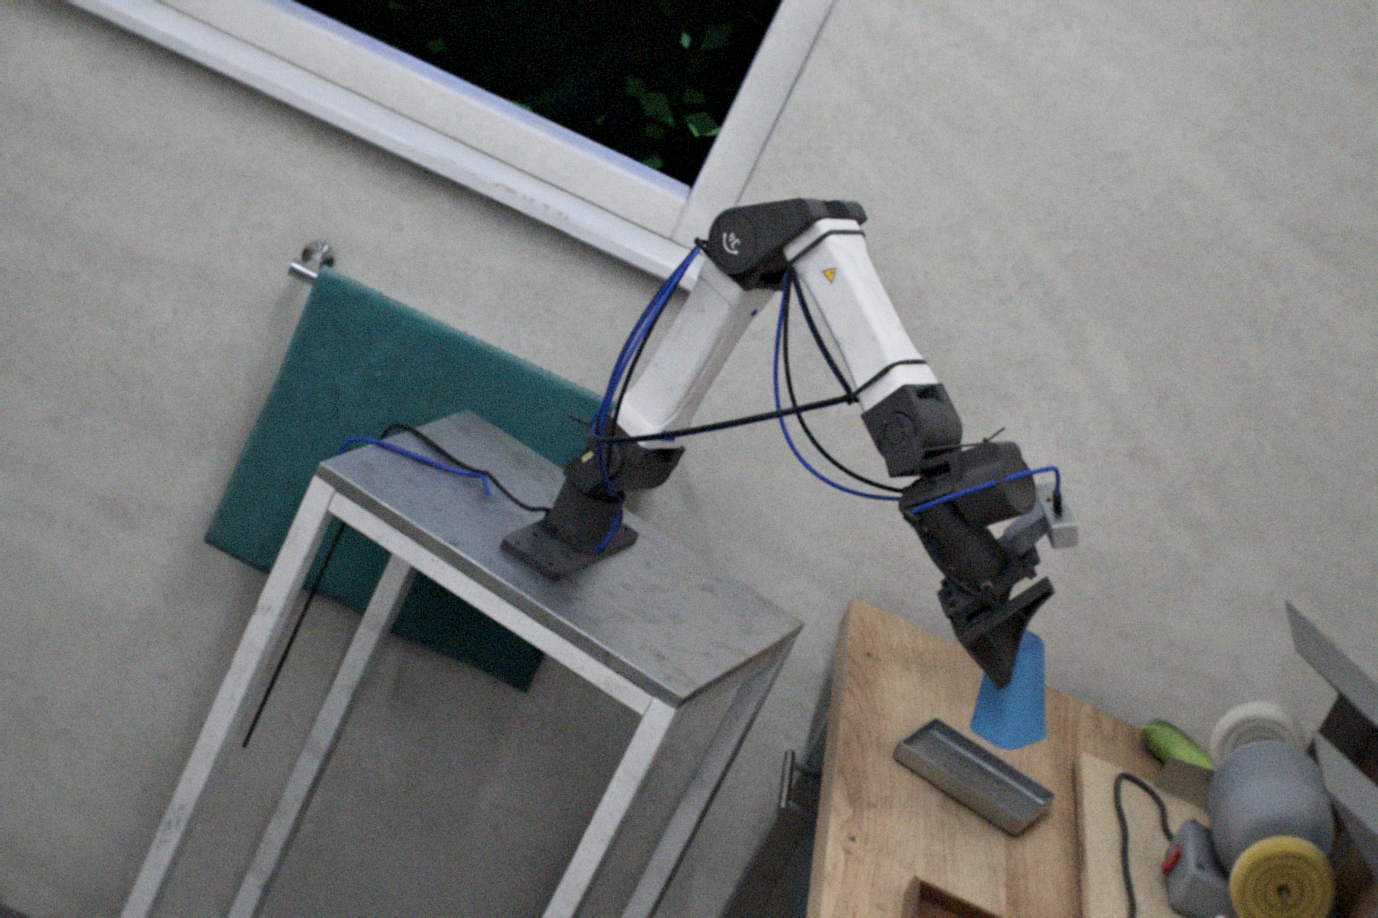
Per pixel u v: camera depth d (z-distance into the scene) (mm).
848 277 3115
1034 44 3498
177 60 3581
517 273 3631
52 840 3917
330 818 3875
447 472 3380
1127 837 3350
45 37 3584
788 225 3128
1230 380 3605
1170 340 3595
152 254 3658
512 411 3597
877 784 3273
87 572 3795
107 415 3727
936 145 3544
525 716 3810
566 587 3259
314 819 3877
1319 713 3728
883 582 3718
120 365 3706
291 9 3623
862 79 3526
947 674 3599
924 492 3072
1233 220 3544
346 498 3263
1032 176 3547
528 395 3589
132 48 3581
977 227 3571
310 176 3613
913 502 3071
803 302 3121
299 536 3290
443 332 3577
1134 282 3577
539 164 3634
